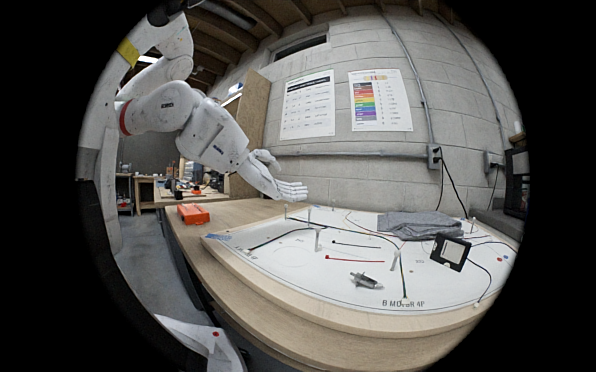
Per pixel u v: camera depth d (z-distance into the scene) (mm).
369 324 73
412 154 536
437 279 99
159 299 360
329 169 783
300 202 840
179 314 360
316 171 824
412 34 402
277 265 187
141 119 108
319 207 639
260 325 85
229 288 134
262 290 131
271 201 809
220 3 365
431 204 494
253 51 1239
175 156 2680
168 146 2458
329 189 785
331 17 729
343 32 691
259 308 111
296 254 226
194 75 1475
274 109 1007
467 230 201
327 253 233
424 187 520
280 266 186
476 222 270
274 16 833
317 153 794
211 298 606
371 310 92
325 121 792
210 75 1744
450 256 115
